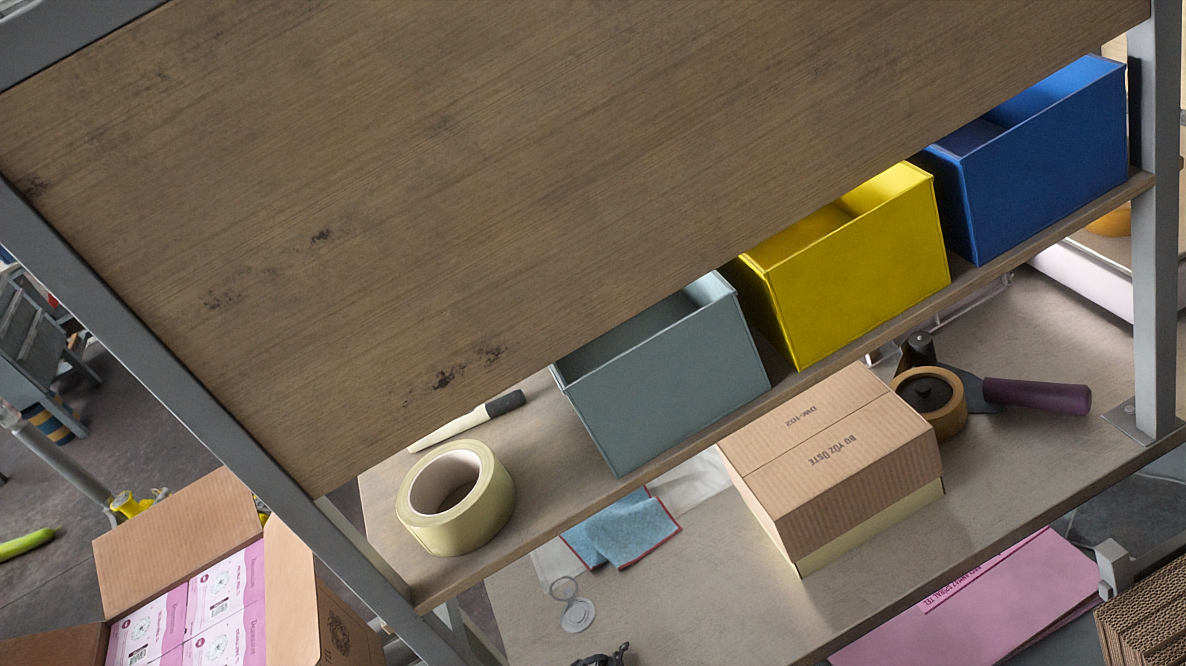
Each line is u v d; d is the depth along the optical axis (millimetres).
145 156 531
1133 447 1063
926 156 802
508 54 571
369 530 895
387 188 590
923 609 1645
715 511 1245
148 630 1328
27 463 4111
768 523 1077
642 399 769
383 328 642
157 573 1389
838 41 646
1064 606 1548
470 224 623
